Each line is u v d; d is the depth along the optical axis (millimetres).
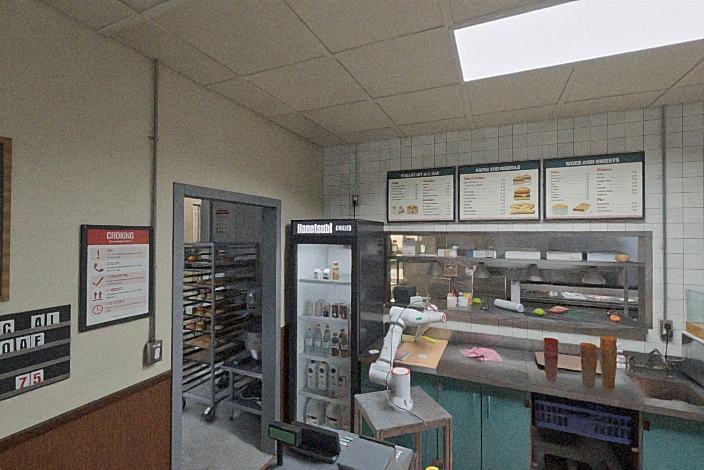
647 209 2381
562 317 2624
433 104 2352
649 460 1834
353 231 2569
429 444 2333
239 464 2616
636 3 1307
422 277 6161
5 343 1228
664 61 1762
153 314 1744
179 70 1882
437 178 2965
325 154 3485
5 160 1224
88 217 1488
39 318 1317
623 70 1859
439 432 2306
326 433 1081
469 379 2193
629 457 2007
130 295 1647
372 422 1842
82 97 1466
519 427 2101
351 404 2555
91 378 1498
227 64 1813
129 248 1642
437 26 1476
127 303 1633
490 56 1697
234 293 3651
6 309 1239
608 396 1903
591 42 1571
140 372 1705
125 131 1636
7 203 1229
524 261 2703
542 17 1393
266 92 2159
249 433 3025
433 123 2749
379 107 2391
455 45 1592
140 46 1644
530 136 2695
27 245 1294
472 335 2824
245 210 3926
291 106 2400
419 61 1773
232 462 2638
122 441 1622
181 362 1912
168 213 1851
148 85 1744
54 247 1373
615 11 1354
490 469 2168
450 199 2916
